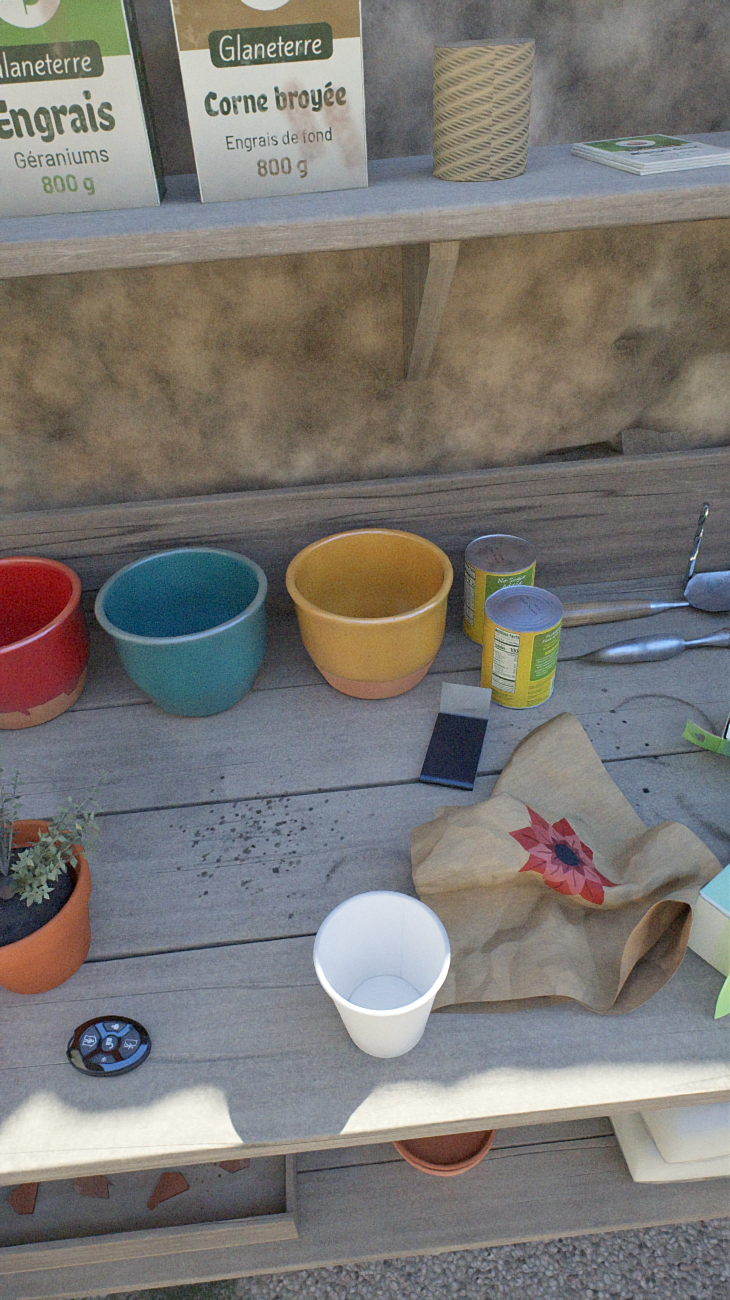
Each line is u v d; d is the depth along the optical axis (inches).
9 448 34.91
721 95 28.81
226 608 35.74
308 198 24.33
